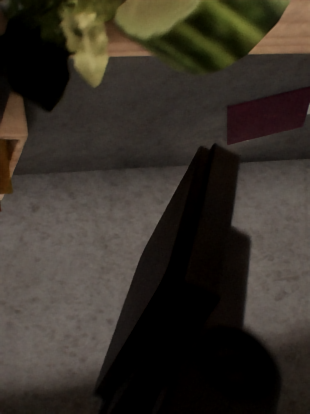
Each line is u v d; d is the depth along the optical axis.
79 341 0.471
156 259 0.085
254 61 0.411
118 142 0.489
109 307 0.491
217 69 0.069
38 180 0.516
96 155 0.503
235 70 0.417
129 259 0.514
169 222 0.091
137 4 0.076
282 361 0.523
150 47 0.075
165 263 0.073
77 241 0.505
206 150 0.097
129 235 0.523
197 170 0.090
